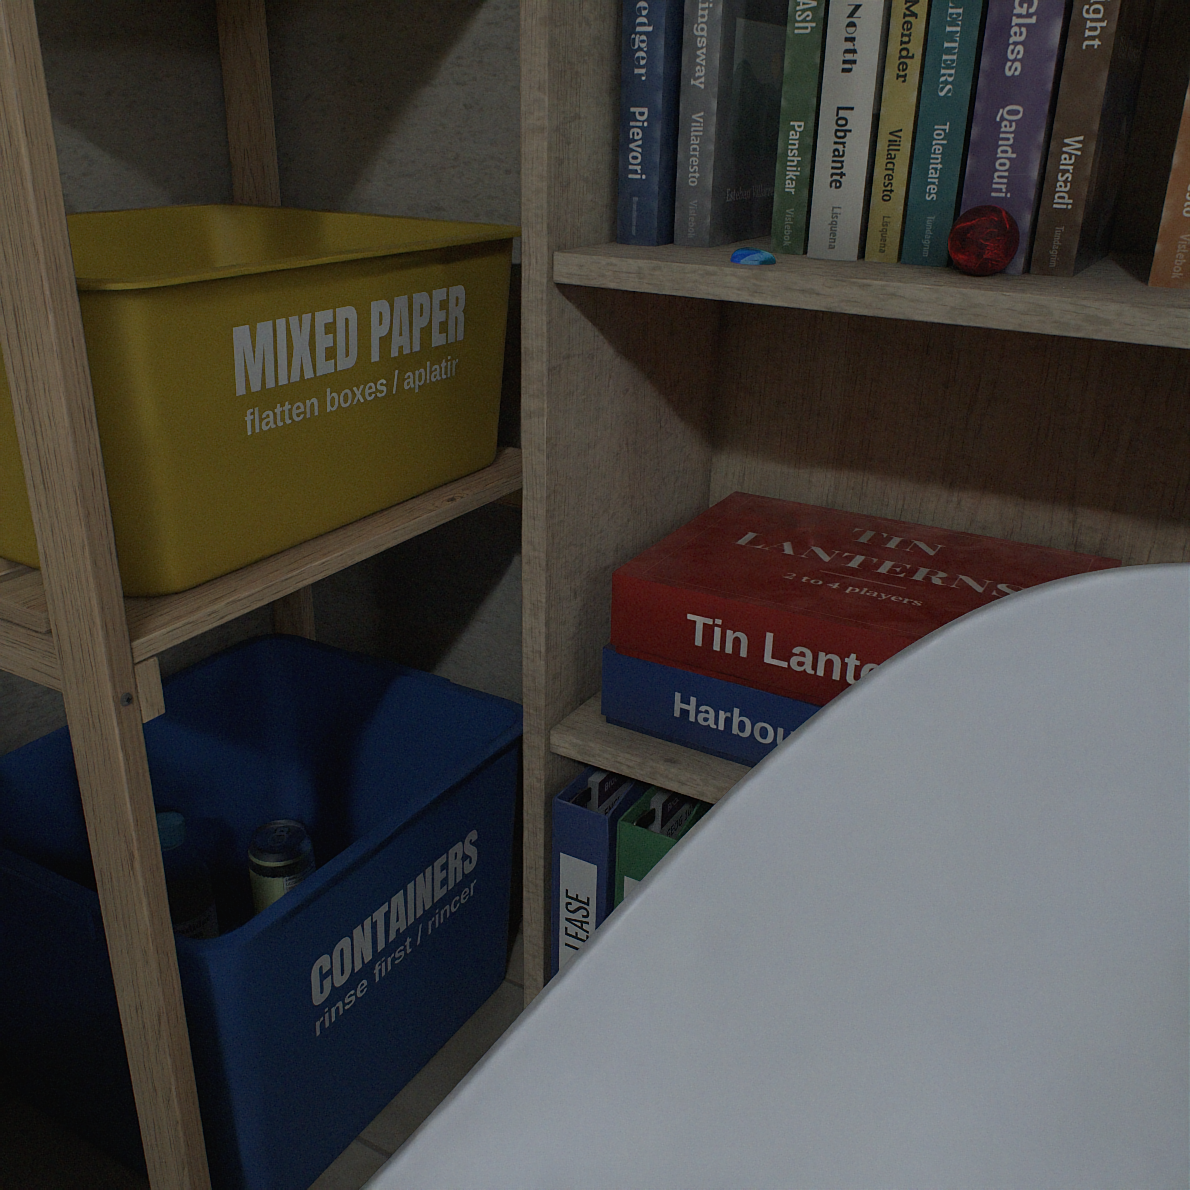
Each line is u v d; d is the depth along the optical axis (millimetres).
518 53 952
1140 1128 382
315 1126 927
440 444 891
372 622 1257
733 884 411
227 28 1033
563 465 744
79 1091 950
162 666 1165
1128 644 374
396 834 923
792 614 706
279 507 754
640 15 670
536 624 771
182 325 646
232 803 1214
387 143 1045
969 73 610
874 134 649
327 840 1271
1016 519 844
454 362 876
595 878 814
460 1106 414
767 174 770
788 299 618
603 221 723
